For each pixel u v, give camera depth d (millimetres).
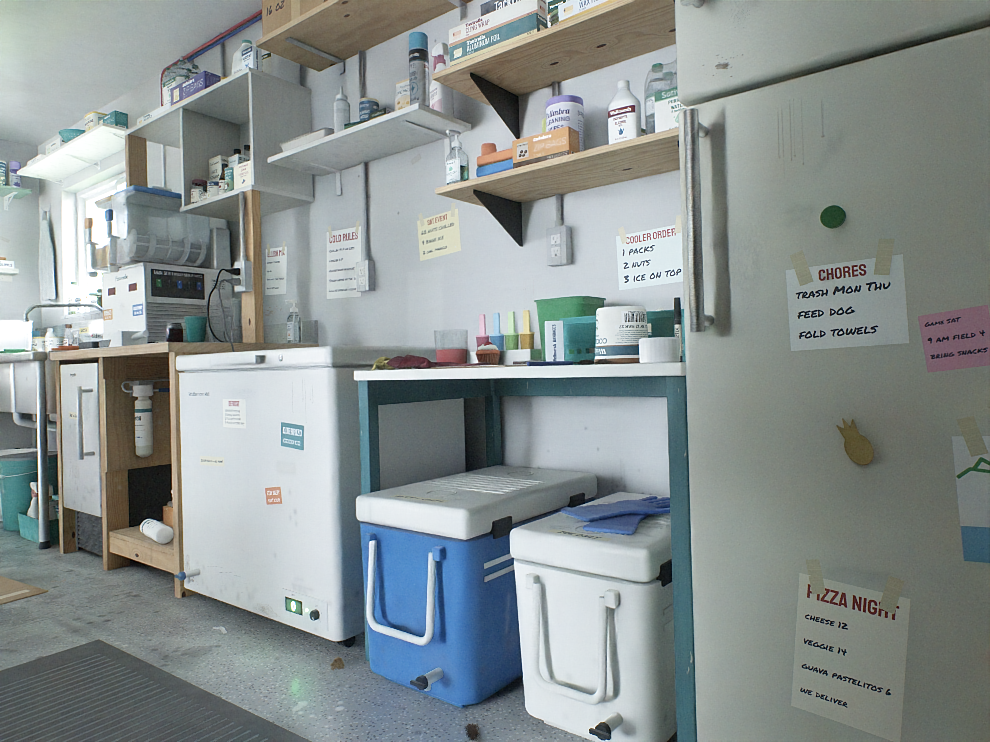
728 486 1056
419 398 1965
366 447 1803
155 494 2934
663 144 1645
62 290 4559
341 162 2649
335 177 2784
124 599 2369
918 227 897
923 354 895
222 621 2132
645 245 1936
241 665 1806
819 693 977
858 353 942
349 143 2430
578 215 2072
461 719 1498
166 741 1431
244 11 3089
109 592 2450
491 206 2073
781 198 1003
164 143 3421
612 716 1309
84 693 1660
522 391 2156
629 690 1307
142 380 2798
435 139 2413
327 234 2818
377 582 1662
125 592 2445
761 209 1021
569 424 2101
